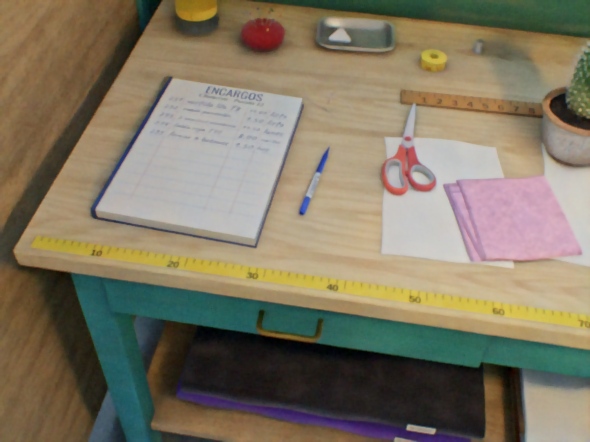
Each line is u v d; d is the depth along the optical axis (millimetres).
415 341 888
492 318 788
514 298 810
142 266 826
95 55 1149
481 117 1057
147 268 824
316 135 1013
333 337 912
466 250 860
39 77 965
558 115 945
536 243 861
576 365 890
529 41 1220
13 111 907
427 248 860
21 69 913
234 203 884
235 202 886
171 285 836
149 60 1137
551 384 1254
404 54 1176
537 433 1188
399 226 886
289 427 1279
